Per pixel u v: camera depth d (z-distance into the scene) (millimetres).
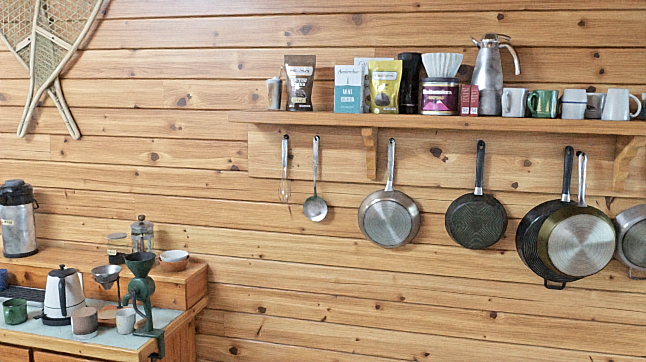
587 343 1997
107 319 2013
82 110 2356
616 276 1933
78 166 2410
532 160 1918
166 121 2265
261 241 2251
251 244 2265
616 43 1806
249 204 2236
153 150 2303
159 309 2164
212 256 2320
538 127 1704
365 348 2219
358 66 1831
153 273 2178
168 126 2267
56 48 2286
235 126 2193
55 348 1882
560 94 1877
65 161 2424
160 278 2145
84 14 2275
